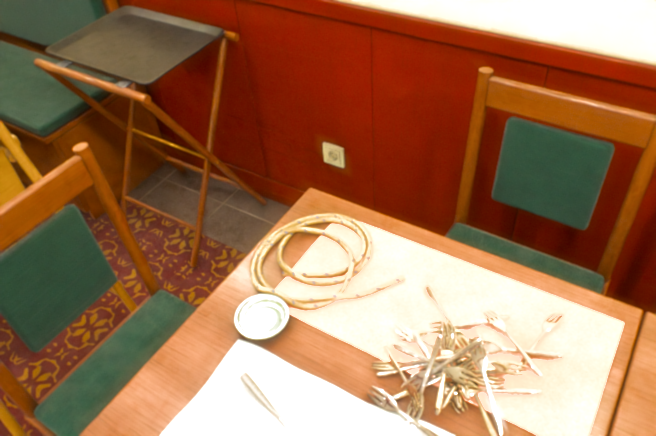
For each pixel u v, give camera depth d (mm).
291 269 1103
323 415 912
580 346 967
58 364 1898
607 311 1017
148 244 2268
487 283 1074
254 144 2251
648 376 923
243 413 923
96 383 1295
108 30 1923
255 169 2351
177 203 2430
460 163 1757
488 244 1515
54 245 1211
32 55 2451
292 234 1195
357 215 1231
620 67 1312
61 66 1774
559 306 1027
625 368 937
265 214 2346
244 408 929
